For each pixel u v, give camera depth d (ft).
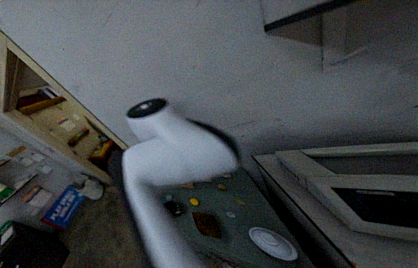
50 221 5.004
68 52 1.528
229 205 1.549
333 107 1.025
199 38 1.008
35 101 5.812
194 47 1.061
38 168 5.660
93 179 5.734
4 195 4.214
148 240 0.261
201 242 1.401
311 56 0.869
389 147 0.866
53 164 6.245
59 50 1.552
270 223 1.247
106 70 1.523
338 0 0.480
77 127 8.505
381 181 0.768
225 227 1.399
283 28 0.824
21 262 3.151
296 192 1.131
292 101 1.093
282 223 1.207
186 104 1.475
